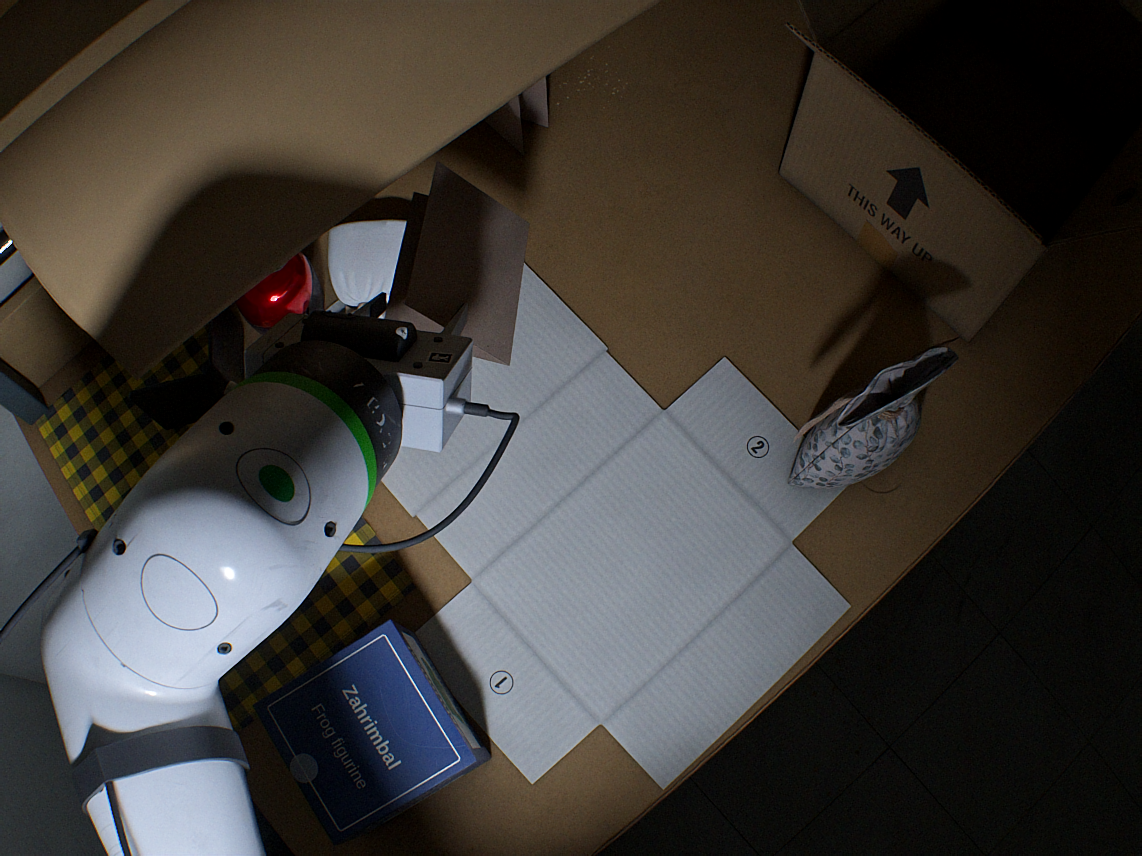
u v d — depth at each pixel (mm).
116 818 447
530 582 959
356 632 945
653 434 1004
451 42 669
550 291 1051
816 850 1689
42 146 553
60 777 1429
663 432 1005
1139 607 1816
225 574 441
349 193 719
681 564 965
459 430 1005
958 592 1833
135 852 456
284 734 803
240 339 1020
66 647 495
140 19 429
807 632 944
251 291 946
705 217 1082
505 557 967
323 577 961
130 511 464
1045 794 1707
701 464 995
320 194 697
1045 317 1049
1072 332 1043
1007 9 1100
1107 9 956
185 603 451
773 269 1063
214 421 499
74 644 491
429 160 1104
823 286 1057
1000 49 1160
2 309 900
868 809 1711
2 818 1117
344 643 942
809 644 940
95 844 1365
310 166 666
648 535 973
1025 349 1037
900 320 1046
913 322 1045
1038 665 1786
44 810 1280
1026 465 1909
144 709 489
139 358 683
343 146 675
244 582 446
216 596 447
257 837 504
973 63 1150
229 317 988
